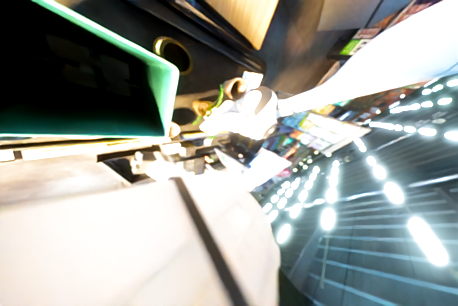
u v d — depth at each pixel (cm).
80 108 21.6
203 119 58.8
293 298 394.7
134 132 22.5
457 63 11.6
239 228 5.7
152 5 23.7
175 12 26.2
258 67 52.9
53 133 14.9
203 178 7.6
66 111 19.4
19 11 15.5
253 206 7.9
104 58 25.2
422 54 11.6
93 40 18.9
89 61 24.4
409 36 11.6
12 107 15.3
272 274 5.3
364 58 14.8
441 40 10.7
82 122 18.9
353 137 242.5
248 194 9.1
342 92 19.7
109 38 14.1
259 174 79.7
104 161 53.7
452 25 10.1
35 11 13.9
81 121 18.9
